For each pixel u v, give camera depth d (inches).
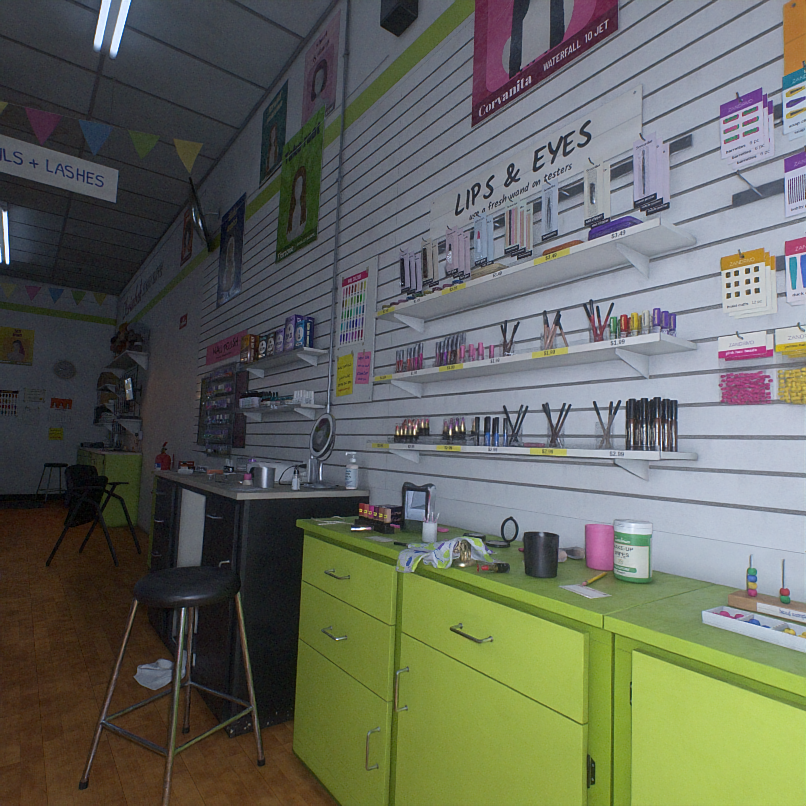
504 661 43.19
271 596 80.92
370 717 57.77
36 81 149.12
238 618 70.67
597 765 36.77
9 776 66.06
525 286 64.72
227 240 171.34
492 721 43.72
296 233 126.42
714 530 46.86
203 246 196.18
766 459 44.04
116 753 71.71
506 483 67.67
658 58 54.68
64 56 139.37
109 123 168.02
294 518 83.68
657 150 51.20
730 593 43.01
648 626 33.85
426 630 51.34
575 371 59.93
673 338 46.51
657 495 51.23
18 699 85.21
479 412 72.16
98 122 167.94
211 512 89.04
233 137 172.95
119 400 317.33
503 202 70.96
